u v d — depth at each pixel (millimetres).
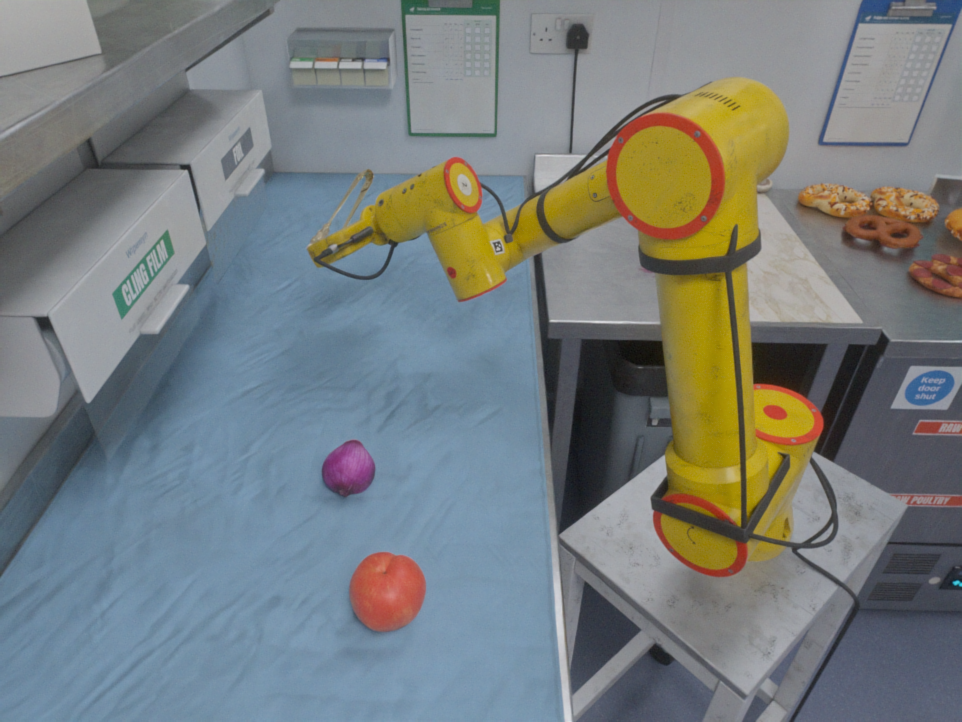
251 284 1363
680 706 1594
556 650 746
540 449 994
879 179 1807
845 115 1702
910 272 1426
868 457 1437
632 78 1673
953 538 1583
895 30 1585
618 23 1601
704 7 1576
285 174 1816
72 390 997
